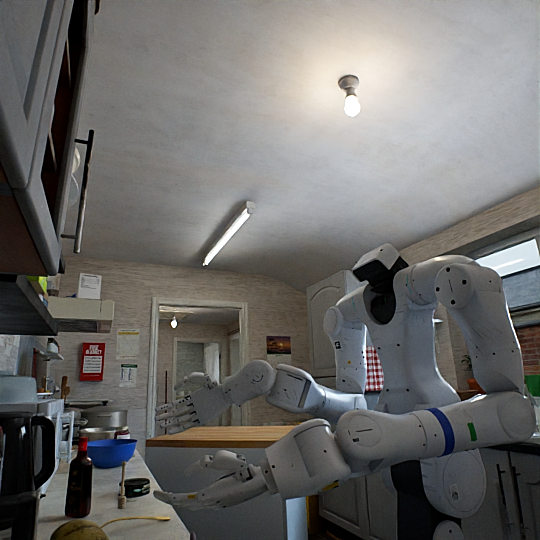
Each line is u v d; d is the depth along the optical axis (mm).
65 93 897
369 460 558
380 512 2246
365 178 2369
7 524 703
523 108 1730
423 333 897
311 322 3283
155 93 1605
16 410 943
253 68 1495
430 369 897
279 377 862
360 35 1355
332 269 3781
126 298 3638
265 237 3273
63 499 968
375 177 2360
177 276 3913
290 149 2054
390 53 1437
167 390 6368
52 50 496
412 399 861
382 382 2708
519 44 1397
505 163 2052
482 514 1647
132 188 2382
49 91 510
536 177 2055
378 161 2188
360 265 978
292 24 1304
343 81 1554
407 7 1247
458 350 2584
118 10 1224
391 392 926
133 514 847
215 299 4019
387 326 933
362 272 993
